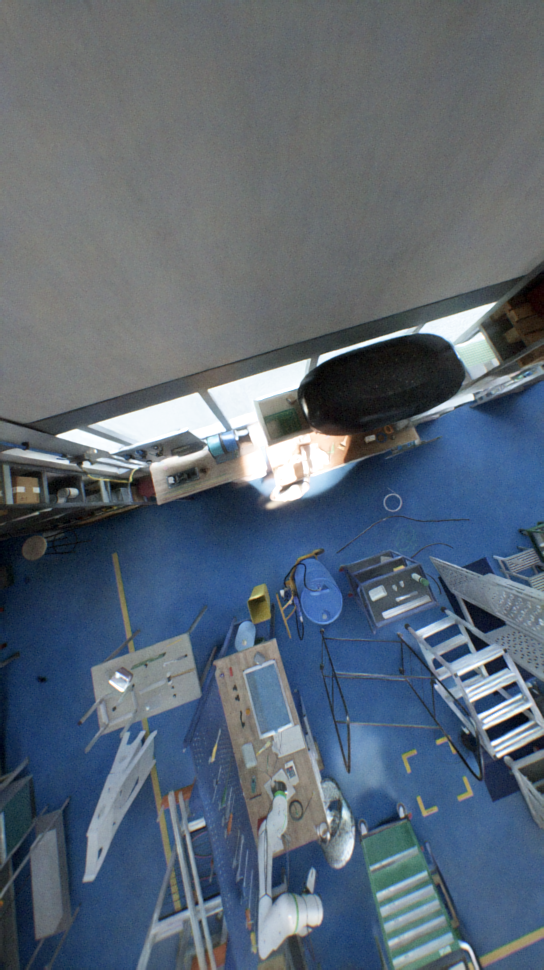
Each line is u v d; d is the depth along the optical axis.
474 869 2.593
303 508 3.398
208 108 0.517
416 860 2.264
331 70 0.522
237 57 0.470
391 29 0.497
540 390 3.752
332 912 2.529
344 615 3.112
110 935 2.503
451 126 0.682
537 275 1.551
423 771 2.772
